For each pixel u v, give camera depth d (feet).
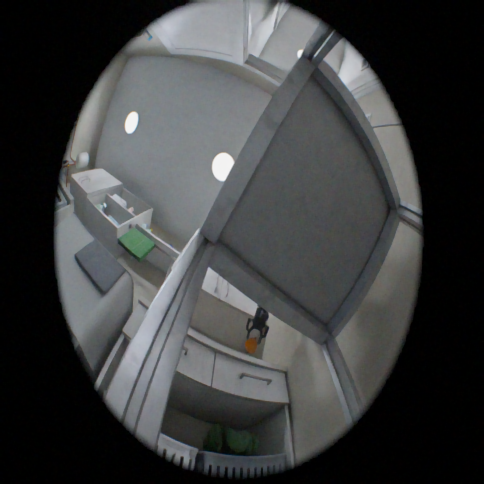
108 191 4.492
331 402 1.126
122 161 6.046
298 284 1.147
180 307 0.457
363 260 1.091
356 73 3.414
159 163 6.154
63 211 1.238
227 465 0.762
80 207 3.372
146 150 5.972
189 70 5.002
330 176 0.932
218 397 1.650
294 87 0.689
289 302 1.110
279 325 3.219
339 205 0.981
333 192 0.960
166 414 1.777
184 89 5.274
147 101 5.306
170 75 5.011
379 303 1.123
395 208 0.846
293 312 1.067
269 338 3.384
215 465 0.725
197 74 5.084
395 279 0.970
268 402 1.697
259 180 0.964
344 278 1.136
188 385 1.597
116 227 3.537
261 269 1.117
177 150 6.023
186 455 0.715
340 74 5.023
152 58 4.571
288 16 4.314
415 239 0.737
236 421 1.961
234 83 5.239
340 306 1.216
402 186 1.024
